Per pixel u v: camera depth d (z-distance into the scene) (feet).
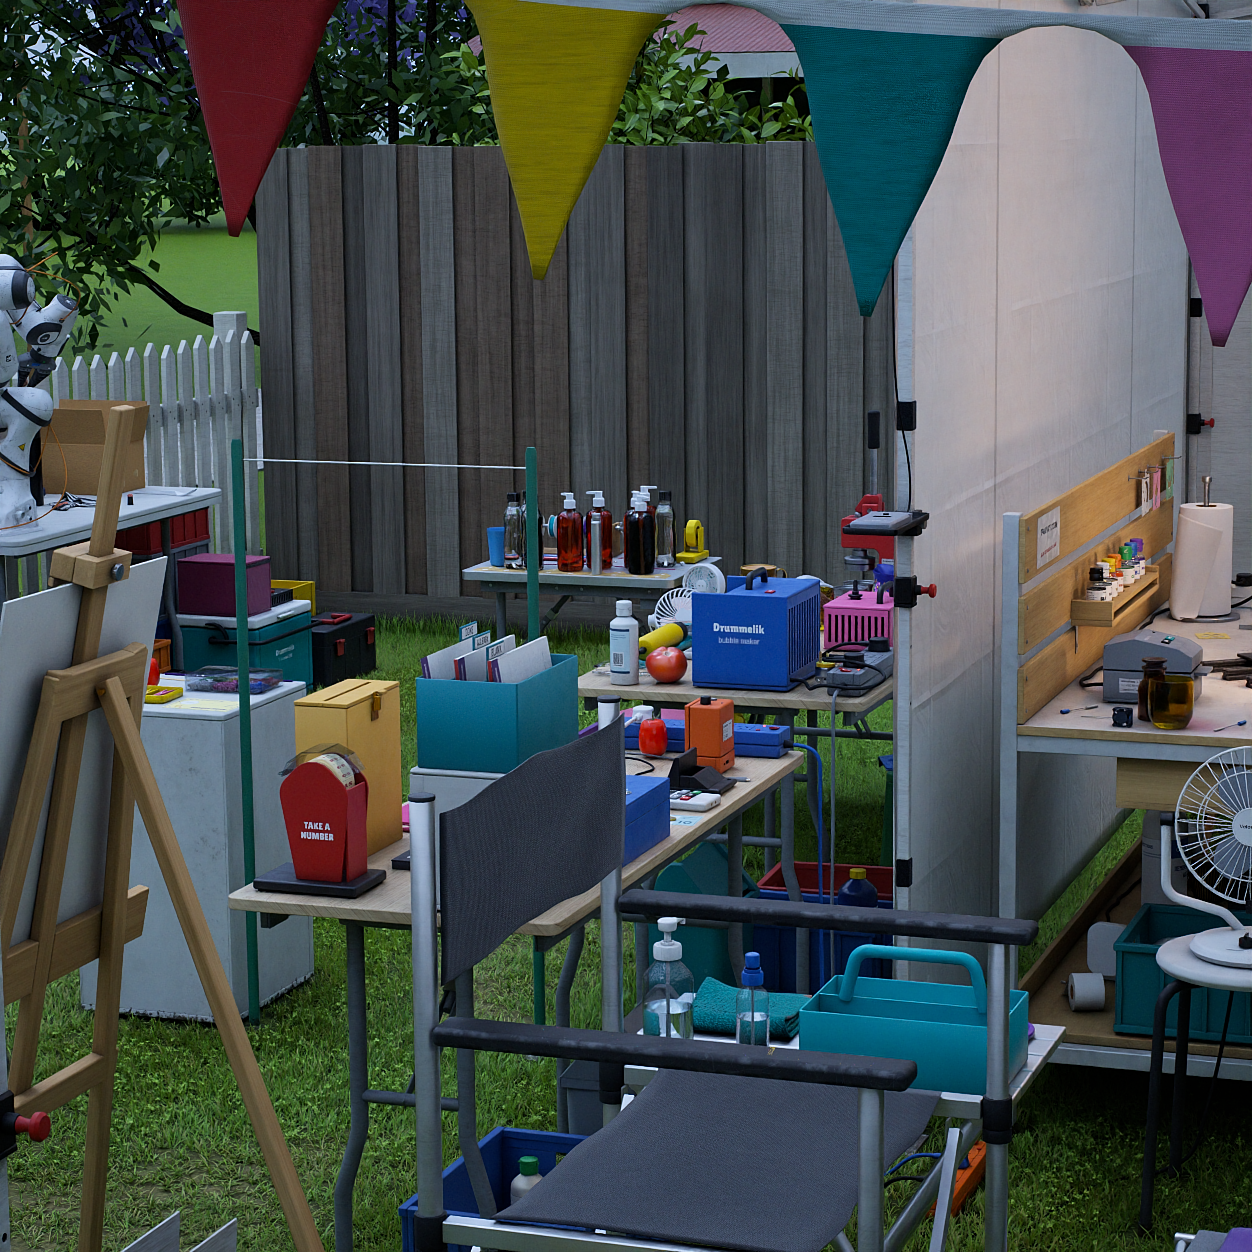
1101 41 22.444
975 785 19.734
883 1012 11.996
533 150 7.407
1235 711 18.022
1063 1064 19.298
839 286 33.618
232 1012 12.576
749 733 17.173
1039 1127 18.230
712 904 11.328
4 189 44.227
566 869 10.912
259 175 7.661
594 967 21.826
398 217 35.288
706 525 34.618
